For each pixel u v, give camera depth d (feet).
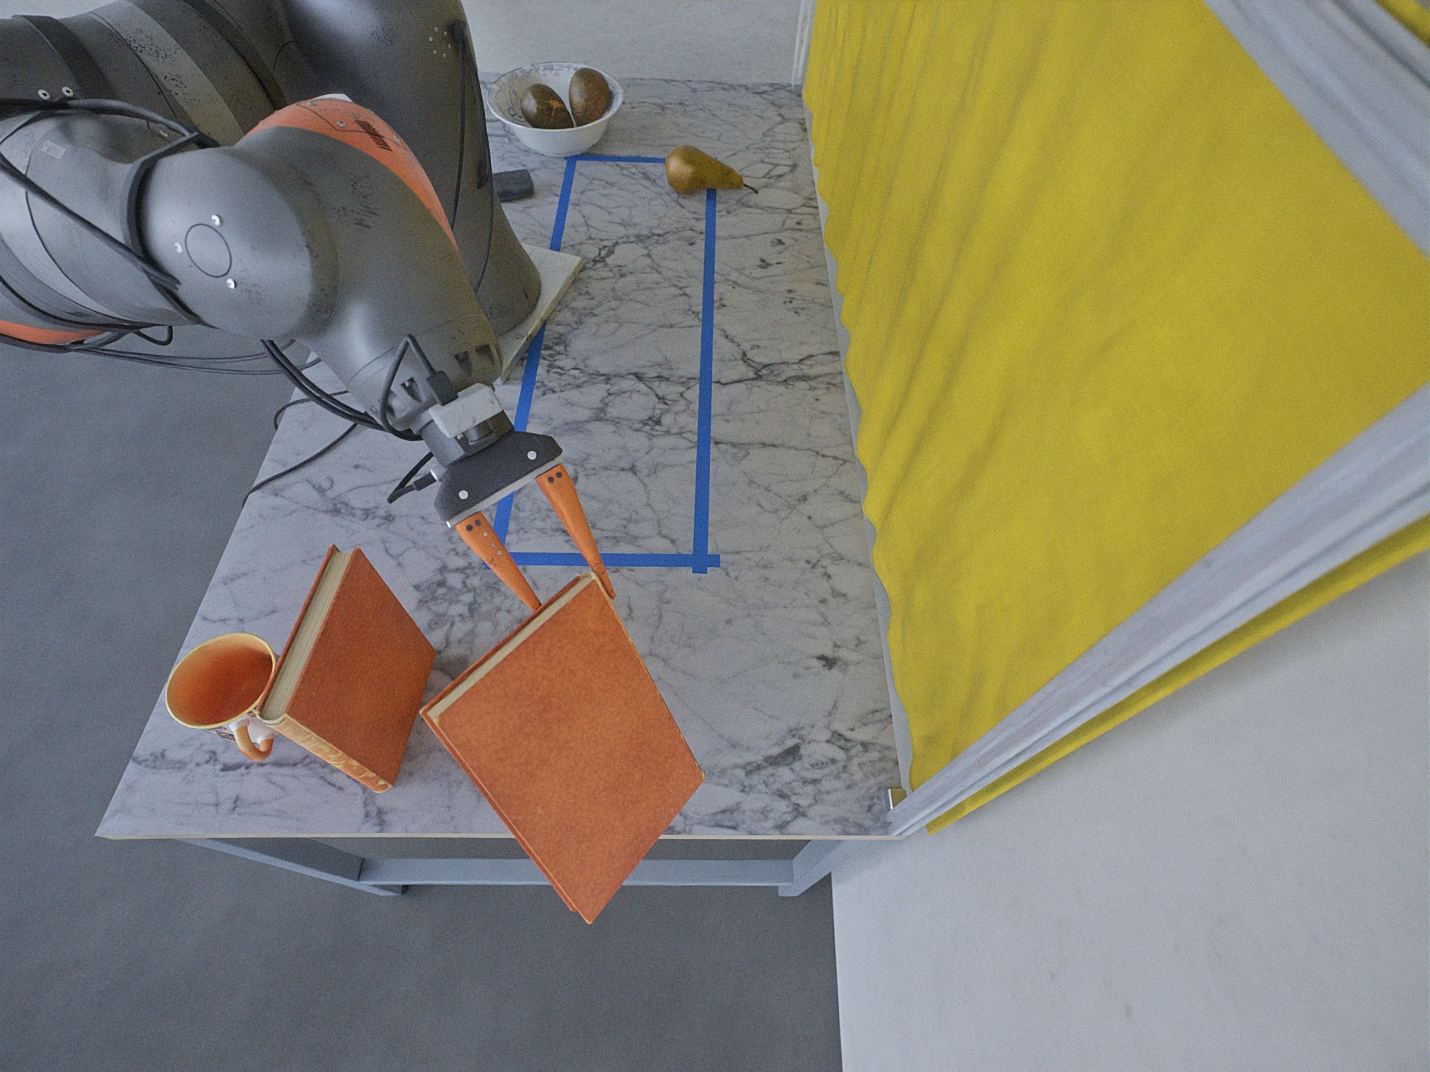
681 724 2.381
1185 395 1.074
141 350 6.476
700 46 5.910
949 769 1.709
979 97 1.810
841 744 2.361
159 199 1.252
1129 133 1.229
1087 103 1.319
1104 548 1.283
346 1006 3.862
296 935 4.033
